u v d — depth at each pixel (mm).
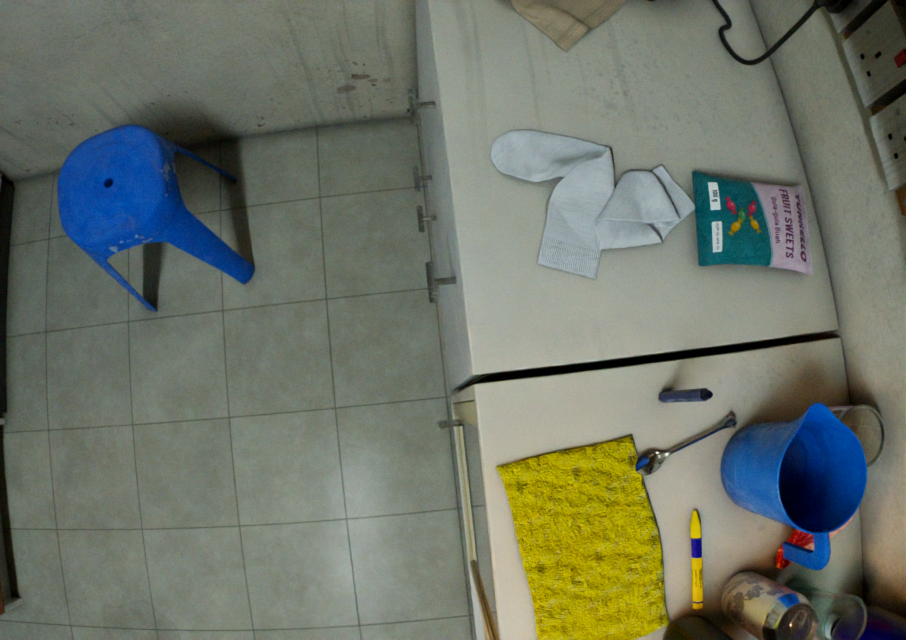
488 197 654
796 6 613
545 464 606
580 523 597
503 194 655
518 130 665
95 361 1468
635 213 641
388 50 1252
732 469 579
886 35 438
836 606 587
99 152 1090
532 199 655
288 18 1086
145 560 1391
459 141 664
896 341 539
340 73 1323
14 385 1452
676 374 627
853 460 505
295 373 1473
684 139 671
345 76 1339
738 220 619
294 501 1424
